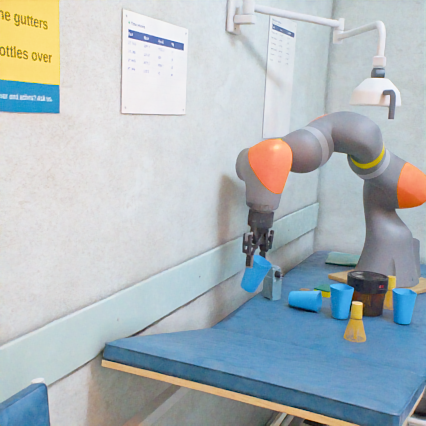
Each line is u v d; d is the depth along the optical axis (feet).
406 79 8.890
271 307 6.623
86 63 3.930
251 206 5.796
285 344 5.486
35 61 3.498
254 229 5.829
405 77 8.893
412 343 5.815
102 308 4.311
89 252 4.172
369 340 5.832
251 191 5.760
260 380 3.816
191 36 5.192
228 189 6.291
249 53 6.411
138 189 4.664
